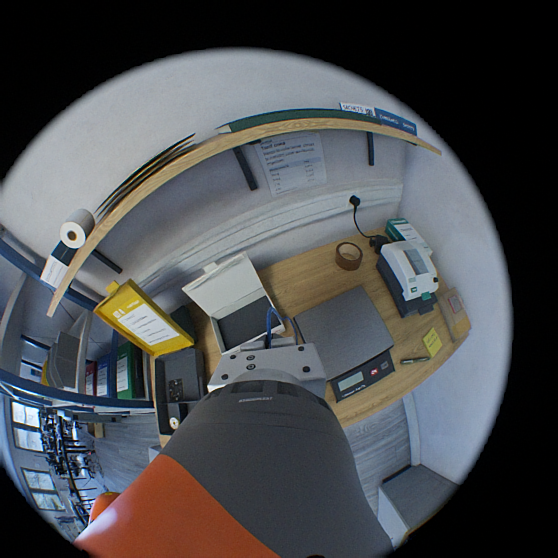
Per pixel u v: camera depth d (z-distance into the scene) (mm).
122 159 210
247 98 134
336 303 445
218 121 195
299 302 540
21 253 203
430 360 283
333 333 421
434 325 303
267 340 210
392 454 664
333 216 515
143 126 151
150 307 438
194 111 155
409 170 211
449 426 247
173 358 637
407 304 328
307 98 112
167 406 578
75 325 568
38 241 236
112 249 438
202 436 51
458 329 209
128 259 499
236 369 146
